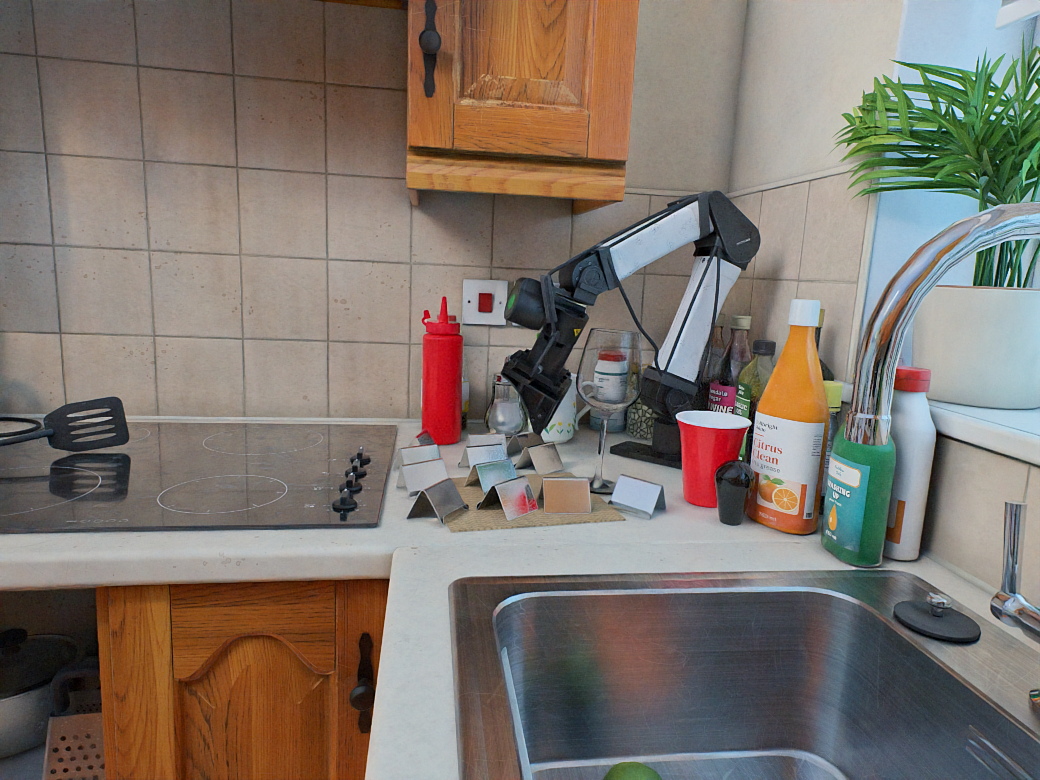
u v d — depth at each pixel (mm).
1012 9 838
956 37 893
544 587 669
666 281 1377
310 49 1213
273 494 888
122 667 756
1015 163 806
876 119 923
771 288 1174
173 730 777
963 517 753
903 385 769
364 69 1230
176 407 1289
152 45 1179
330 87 1228
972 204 937
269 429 1220
